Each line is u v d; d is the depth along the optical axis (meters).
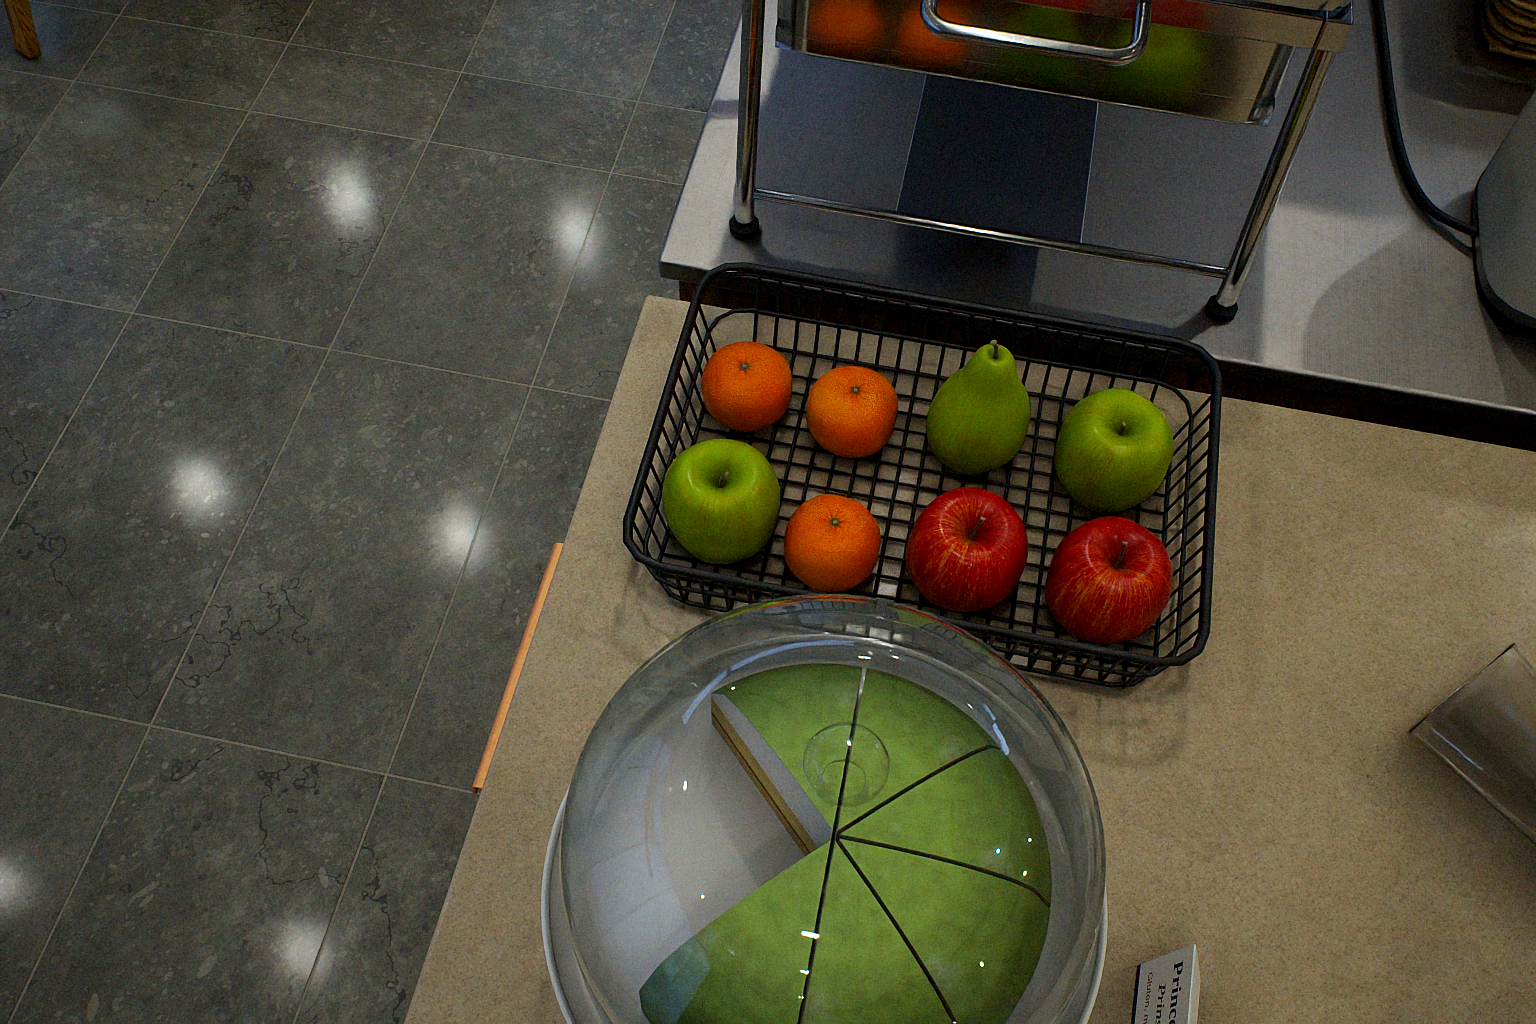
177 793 1.752
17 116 2.355
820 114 1.123
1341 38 0.826
